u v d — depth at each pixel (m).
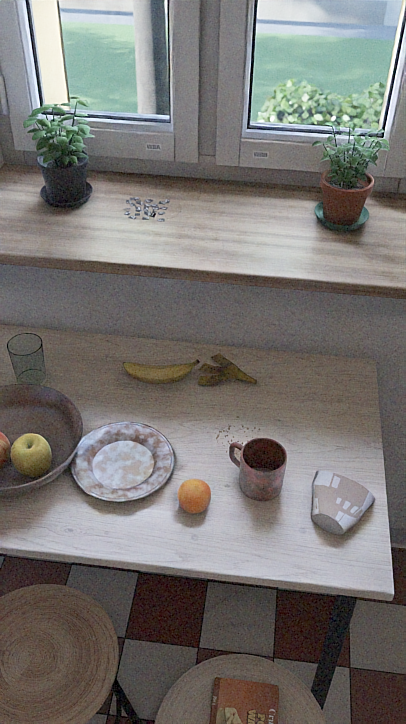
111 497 1.309
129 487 1.342
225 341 1.687
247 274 1.384
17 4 1.448
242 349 1.651
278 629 1.929
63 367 1.596
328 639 1.411
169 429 1.461
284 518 1.302
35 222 1.511
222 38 1.437
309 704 1.346
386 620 1.953
